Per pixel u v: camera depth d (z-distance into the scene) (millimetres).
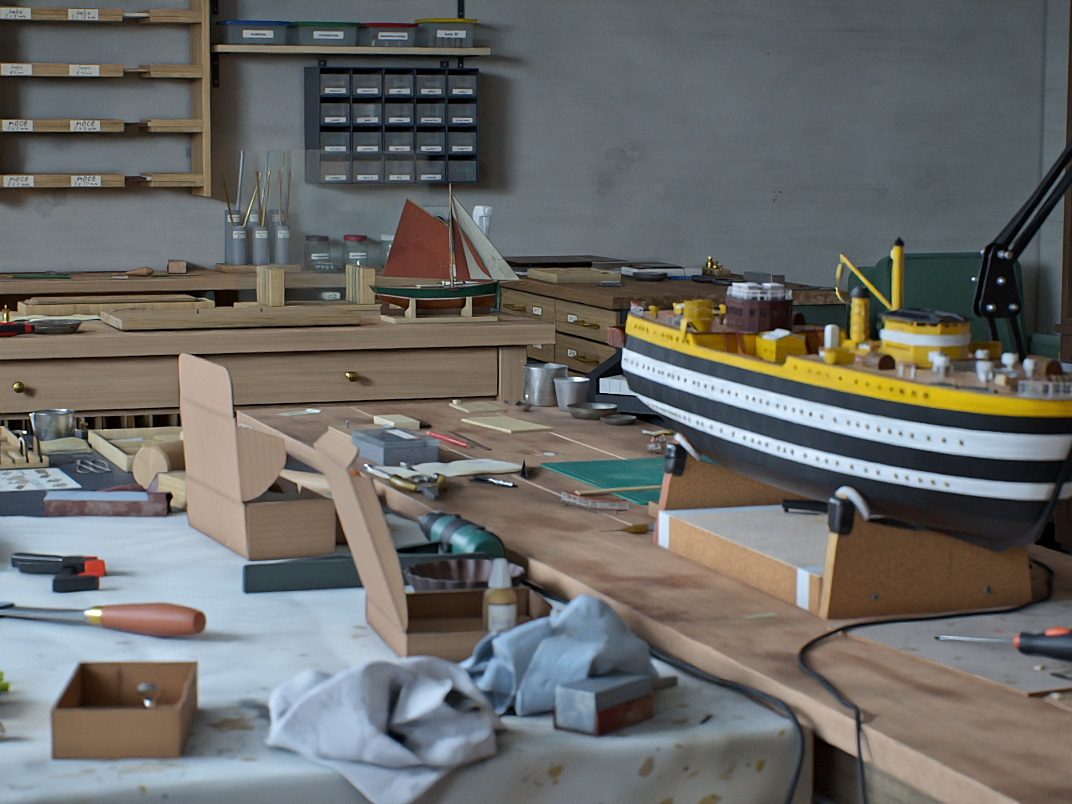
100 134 6586
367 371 5007
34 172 6540
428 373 5050
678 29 7101
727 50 7158
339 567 2608
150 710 1924
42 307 5232
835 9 7257
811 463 2436
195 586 2622
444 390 5066
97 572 2667
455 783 1930
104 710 1922
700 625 2343
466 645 2258
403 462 3343
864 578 2380
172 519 3042
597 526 2892
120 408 4848
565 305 6168
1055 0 7438
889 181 7378
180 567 2728
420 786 1899
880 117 7345
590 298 5967
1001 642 2217
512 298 6536
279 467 2757
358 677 1938
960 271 7204
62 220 6578
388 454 3367
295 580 2596
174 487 3136
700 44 7128
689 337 2715
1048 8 7476
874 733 1949
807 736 2030
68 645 2330
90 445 3691
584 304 6069
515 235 7005
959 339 2356
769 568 2491
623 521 2931
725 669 2213
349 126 6669
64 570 2651
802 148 7271
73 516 3062
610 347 5896
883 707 2027
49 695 2137
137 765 1911
